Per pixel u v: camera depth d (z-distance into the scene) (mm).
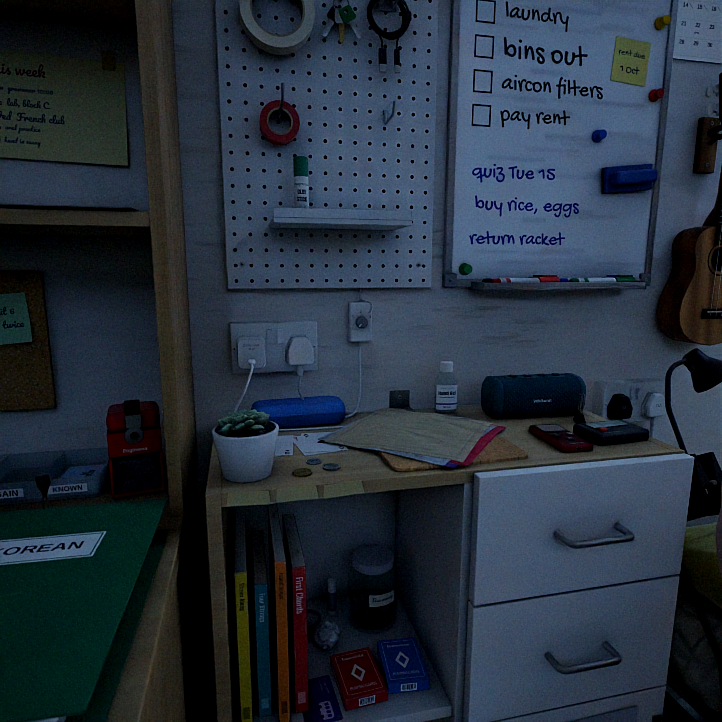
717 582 844
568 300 1027
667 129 1011
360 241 890
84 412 858
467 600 715
